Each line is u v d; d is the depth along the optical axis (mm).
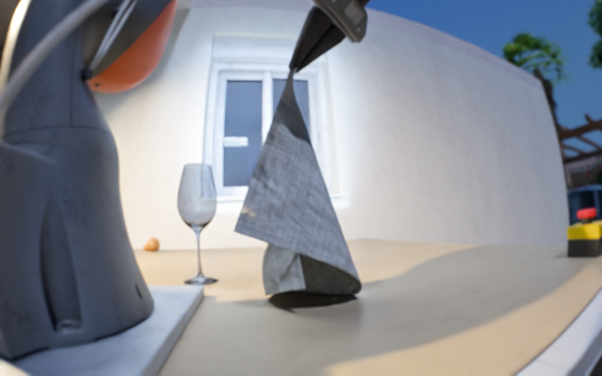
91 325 130
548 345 112
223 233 1348
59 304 124
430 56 1951
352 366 155
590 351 90
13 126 111
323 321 251
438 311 236
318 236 287
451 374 122
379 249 867
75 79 159
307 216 291
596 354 95
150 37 258
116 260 185
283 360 169
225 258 833
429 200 1720
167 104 1346
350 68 1698
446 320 209
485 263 414
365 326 227
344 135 1610
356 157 1611
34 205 118
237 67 1624
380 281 408
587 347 86
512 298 217
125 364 110
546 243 2146
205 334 213
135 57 254
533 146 2264
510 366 107
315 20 299
